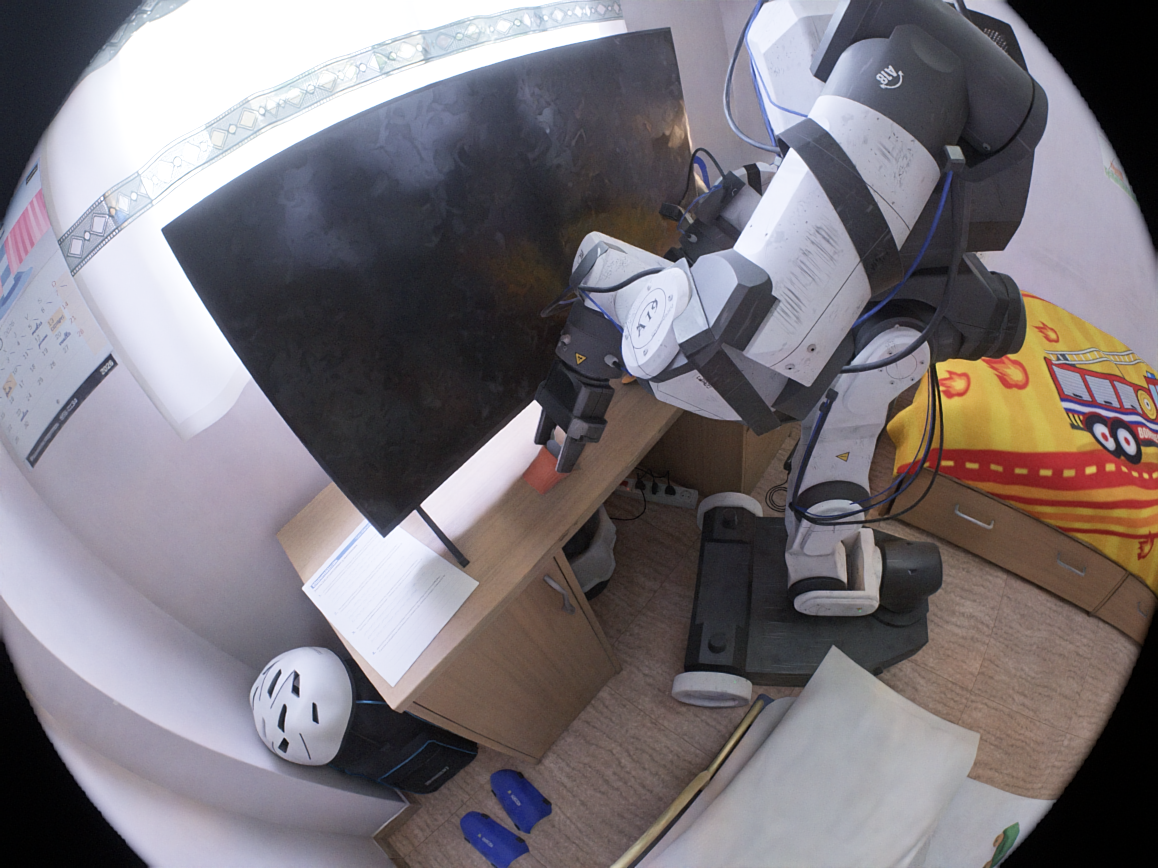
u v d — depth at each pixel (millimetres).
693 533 1526
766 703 884
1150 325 710
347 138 476
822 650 1009
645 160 872
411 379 684
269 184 432
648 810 973
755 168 716
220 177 567
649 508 1635
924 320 493
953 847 397
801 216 232
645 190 906
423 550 788
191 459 745
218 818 522
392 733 875
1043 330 1054
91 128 322
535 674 894
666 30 763
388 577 763
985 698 868
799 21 263
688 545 1501
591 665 1086
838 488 733
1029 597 995
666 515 1599
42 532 440
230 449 806
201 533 797
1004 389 954
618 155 815
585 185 787
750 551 1232
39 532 428
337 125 459
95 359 537
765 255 251
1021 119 150
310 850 679
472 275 695
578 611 922
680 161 953
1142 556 552
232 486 829
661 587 1422
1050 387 906
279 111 587
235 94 505
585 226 826
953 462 1046
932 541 1256
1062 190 866
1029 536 946
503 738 907
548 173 720
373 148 505
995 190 314
